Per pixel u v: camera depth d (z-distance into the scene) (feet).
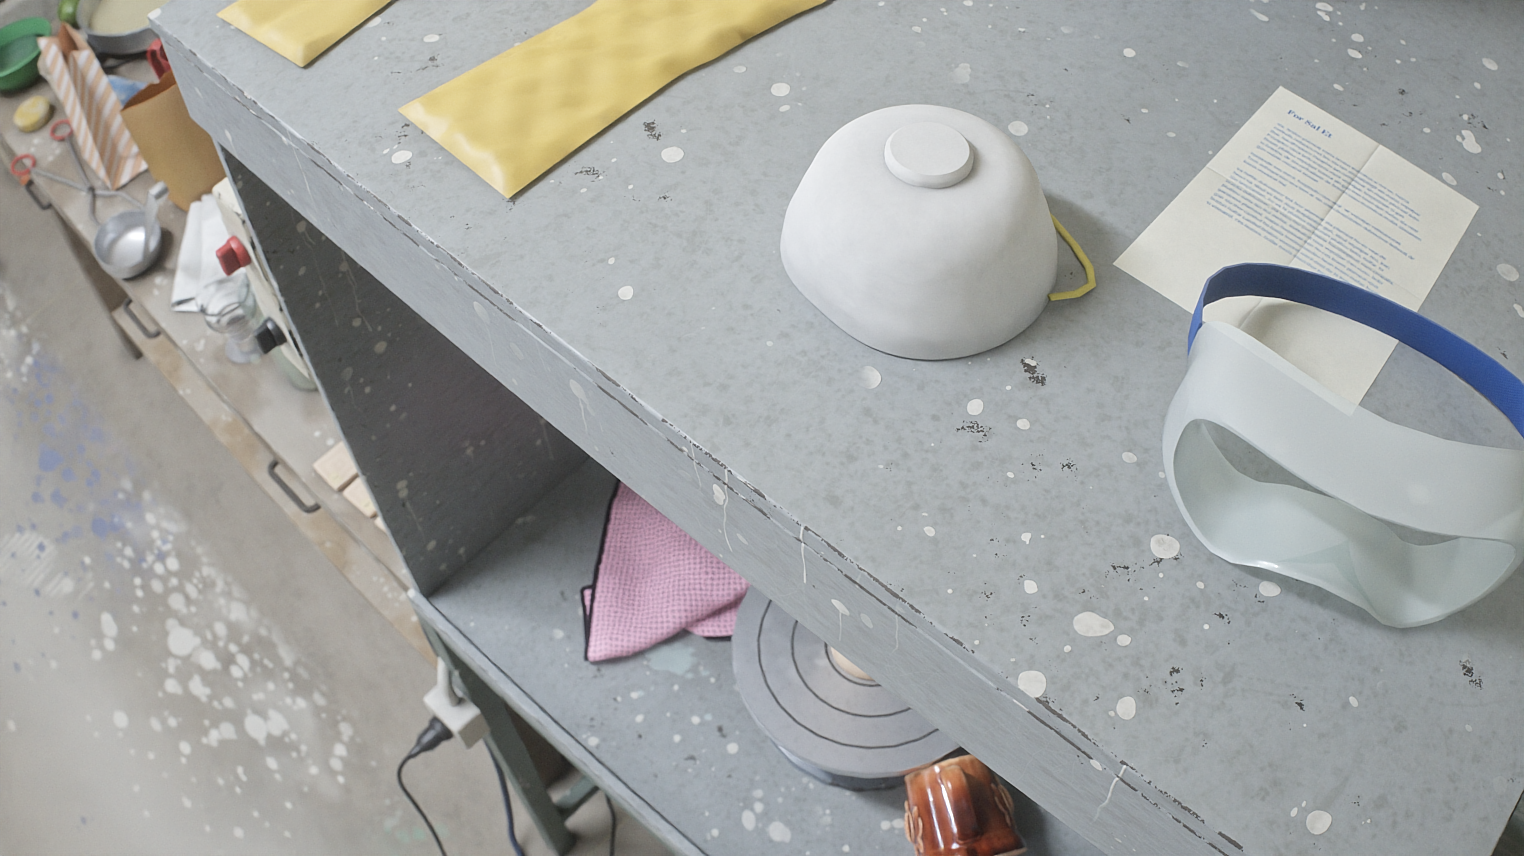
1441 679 1.444
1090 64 2.121
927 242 1.645
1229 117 2.047
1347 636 1.486
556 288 1.826
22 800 6.545
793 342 1.764
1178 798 1.374
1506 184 1.973
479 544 4.368
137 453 8.057
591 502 4.518
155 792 6.645
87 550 7.601
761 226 1.892
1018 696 1.478
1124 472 1.636
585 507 4.506
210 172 5.633
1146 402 1.701
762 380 1.727
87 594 7.408
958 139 1.702
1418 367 1.734
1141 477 1.631
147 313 5.422
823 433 1.676
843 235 1.682
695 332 1.776
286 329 3.156
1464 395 1.704
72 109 5.657
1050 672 1.473
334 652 7.223
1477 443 1.654
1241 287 1.756
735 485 1.657
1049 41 2.157
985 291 1.686
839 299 1.737
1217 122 2.038
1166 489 1.619
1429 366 1.735
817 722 3.658
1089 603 1.526
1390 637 1.482
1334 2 2.265
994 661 1.484
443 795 6.718
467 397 3.857
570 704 4.067
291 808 6.636
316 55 2.154
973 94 2.069
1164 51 2.148
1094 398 1.705
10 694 6.961
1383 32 2.215
